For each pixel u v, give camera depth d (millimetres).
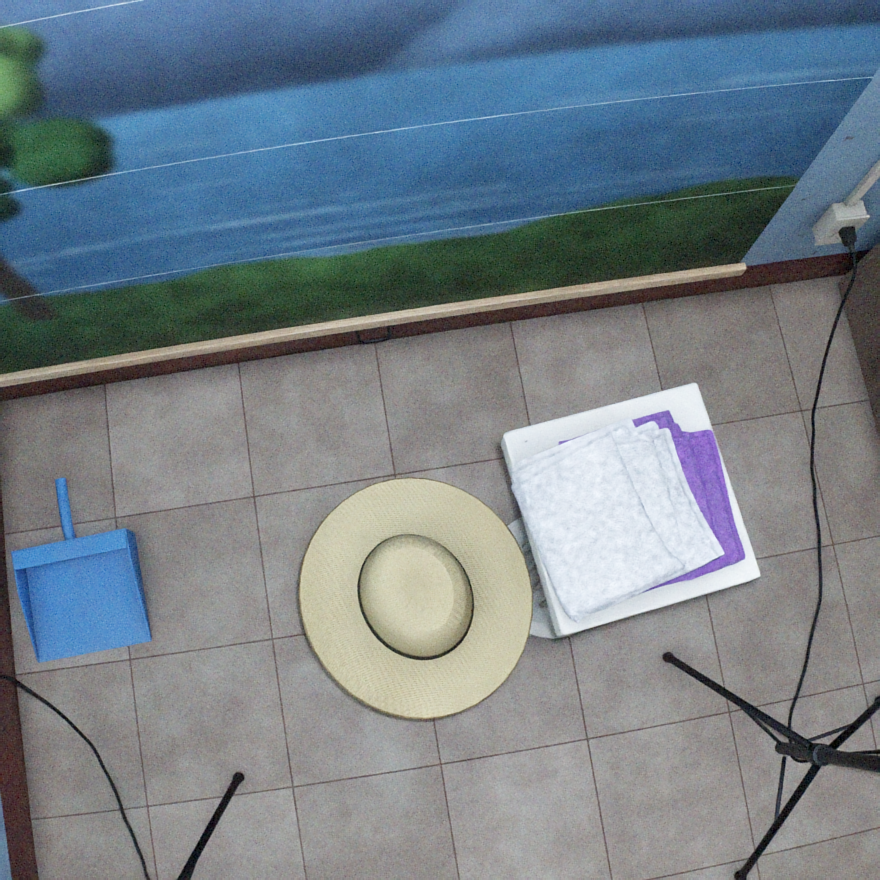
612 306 2203
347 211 1434
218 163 1245
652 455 1187
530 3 1031
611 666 2020
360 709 1998
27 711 1990
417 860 1927
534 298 1856
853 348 2185
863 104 1461
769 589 2057
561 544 1163
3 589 2026
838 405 2153
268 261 1551
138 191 1277
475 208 1491
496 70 1146
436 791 1960
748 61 1198
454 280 1750
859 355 2170
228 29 994
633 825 1944
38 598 2043
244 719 1991
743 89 1260
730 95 1271
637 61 1168
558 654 2025
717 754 1977
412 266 1661
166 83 1064
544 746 1981
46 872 1912
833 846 1930
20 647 2021
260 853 1928
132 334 1745
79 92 1049
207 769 1967
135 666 2014
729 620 2042
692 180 1505
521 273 1766
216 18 973
